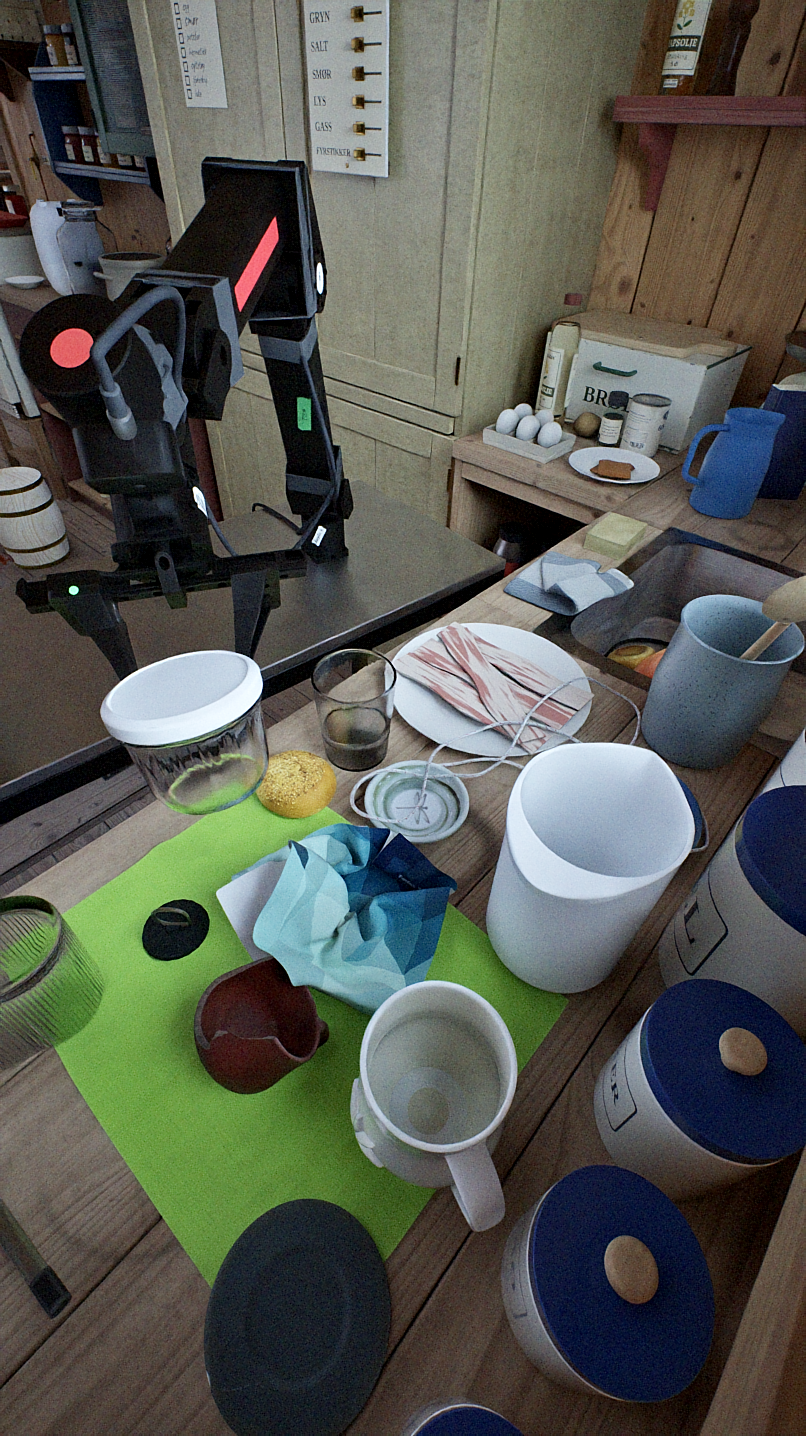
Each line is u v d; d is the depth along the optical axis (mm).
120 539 376
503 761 604
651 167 1224
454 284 1163
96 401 326
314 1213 361
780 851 364
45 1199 367
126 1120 396
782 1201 358
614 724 676
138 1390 313
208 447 2048
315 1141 391
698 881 437
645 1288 256
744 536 1006
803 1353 134
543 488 1188
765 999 386
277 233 516
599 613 888
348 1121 399
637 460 1199
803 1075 319
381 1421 308
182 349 345
